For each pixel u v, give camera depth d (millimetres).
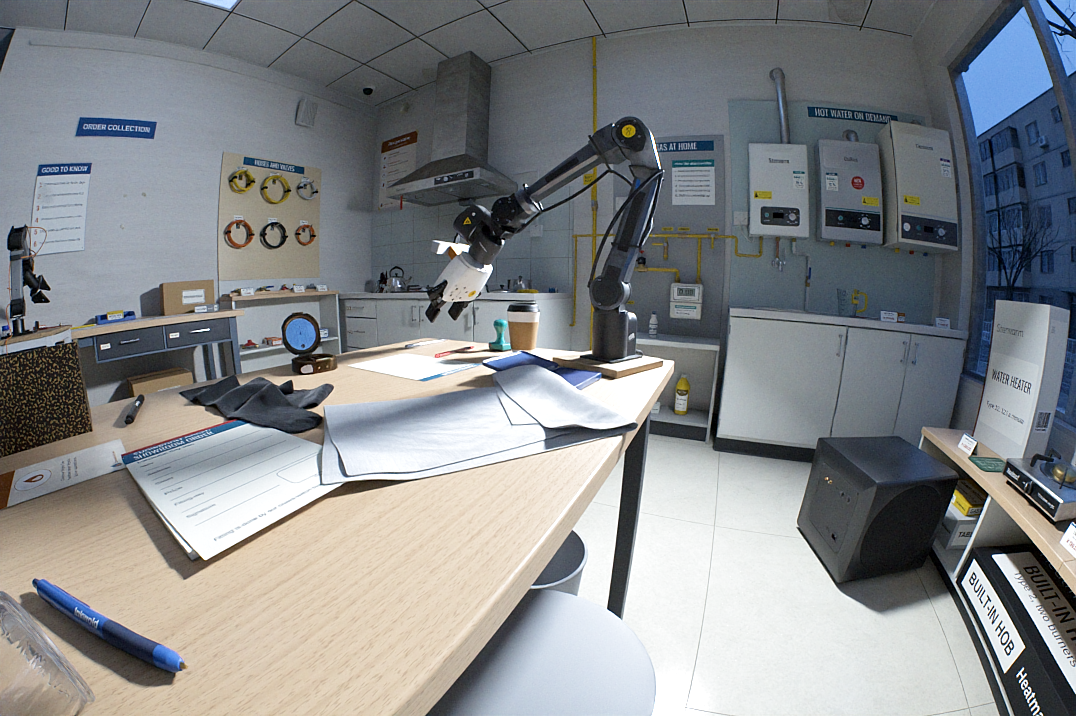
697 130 2091
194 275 1984
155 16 942
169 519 158
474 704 315
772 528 1259
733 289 2167
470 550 194
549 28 2096
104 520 140
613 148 588
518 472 290
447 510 233
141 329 1299
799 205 1794
